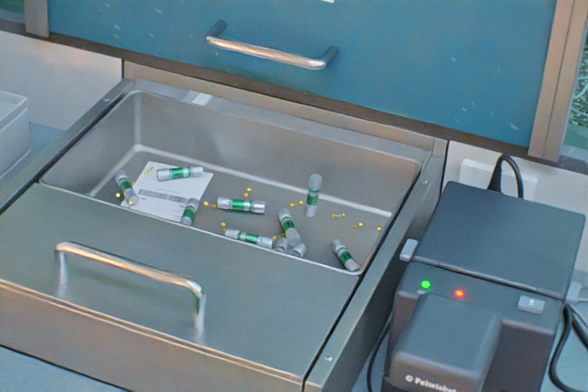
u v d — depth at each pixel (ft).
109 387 3.500
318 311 3.397
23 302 3.436
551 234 3.551
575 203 4.006
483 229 3.553
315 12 3.948
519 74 3.780
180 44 4.226
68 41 4.474
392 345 3.390
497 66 3.795
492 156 4.036
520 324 3.192
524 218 3.615
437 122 3.993
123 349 3.373
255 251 3.620
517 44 3.727
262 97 4.275
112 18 4.279
